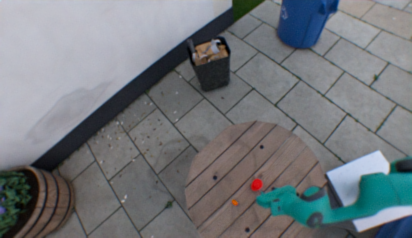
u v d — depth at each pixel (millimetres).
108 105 2081
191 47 1834
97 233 1720
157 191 1819
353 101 1893
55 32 1294
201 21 2217
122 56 1821
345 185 1224
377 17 2322
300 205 722
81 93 1760
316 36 2118
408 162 679
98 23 1463
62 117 1771
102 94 1942
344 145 1726
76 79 1637
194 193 1237
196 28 2240
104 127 2221
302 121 1894
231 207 1167
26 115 1516
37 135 1698
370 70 2013
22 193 1483
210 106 2125
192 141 1985
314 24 1930
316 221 671
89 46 1533
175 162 1917
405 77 1914
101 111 2063
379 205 639
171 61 2316
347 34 2274
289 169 1208
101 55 1662
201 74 1886
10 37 1148
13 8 1079
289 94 2043
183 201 1745
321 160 1706
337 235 1436
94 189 1914
